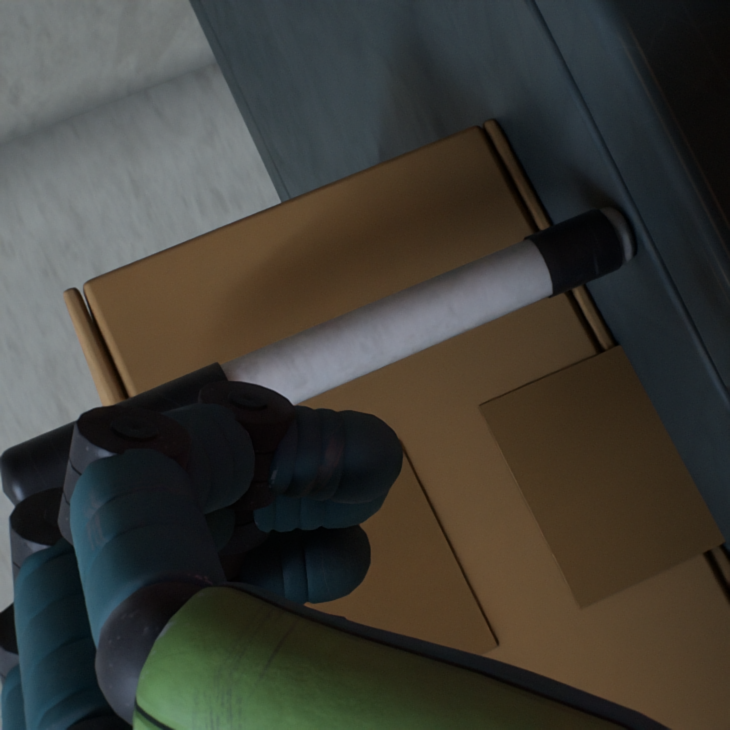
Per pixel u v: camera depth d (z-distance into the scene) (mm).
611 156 345
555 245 341
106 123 963
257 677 156
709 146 314
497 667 156
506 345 381
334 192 392
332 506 234
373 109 512
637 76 317
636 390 379
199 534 182
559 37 341
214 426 206
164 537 176
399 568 364
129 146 962
